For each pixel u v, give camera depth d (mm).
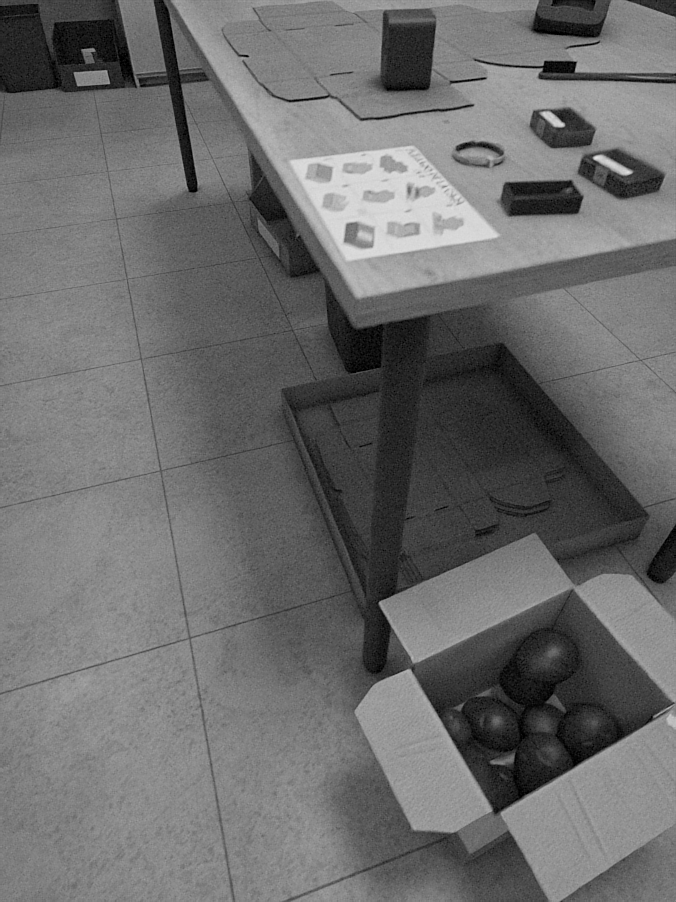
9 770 919
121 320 1704
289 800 888
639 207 519
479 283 455
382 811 878
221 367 1562
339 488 1265
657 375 1531
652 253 489
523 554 860
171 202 2198
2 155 2483
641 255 487
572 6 864
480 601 819
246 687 1000
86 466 1332
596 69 774
